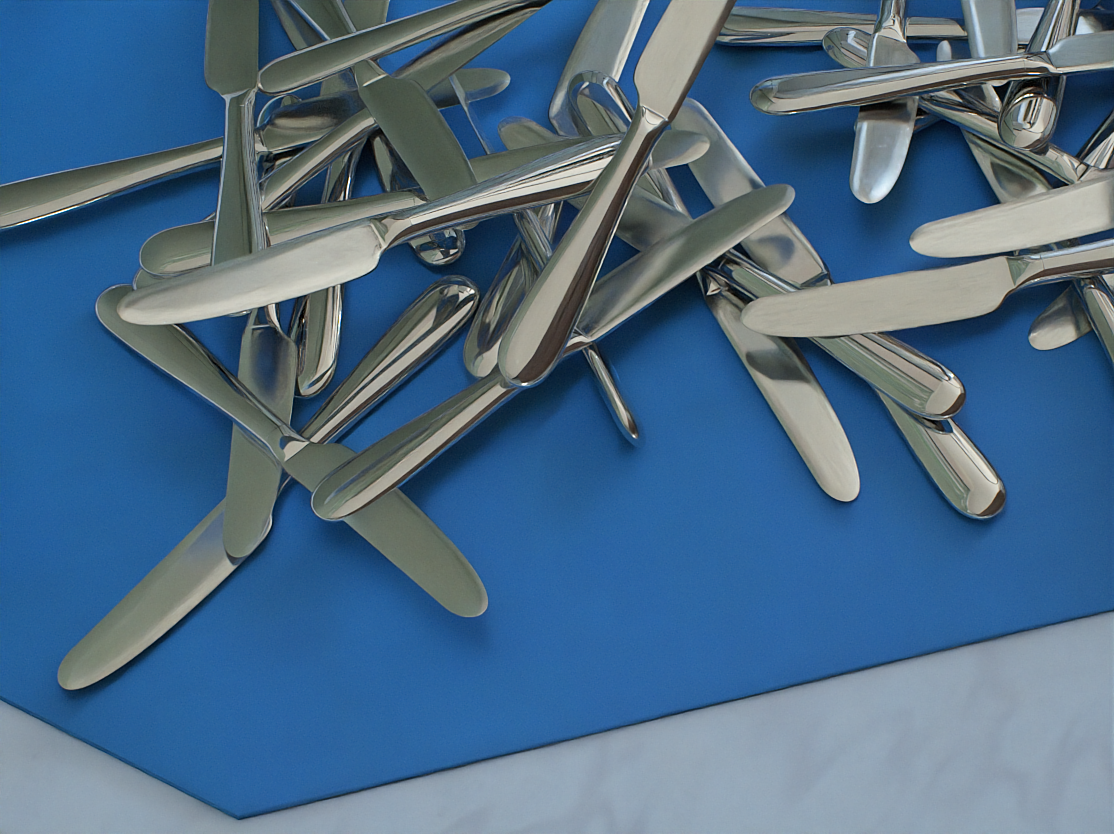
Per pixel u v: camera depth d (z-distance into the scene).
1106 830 0.706
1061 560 0.748
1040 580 0.745
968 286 0.774
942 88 0.801
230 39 0.843
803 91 0.795
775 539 0.752
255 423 0.762
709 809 0.714
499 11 0.818
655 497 0.760
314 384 0.778
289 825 0.717
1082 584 0.744
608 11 0.857
